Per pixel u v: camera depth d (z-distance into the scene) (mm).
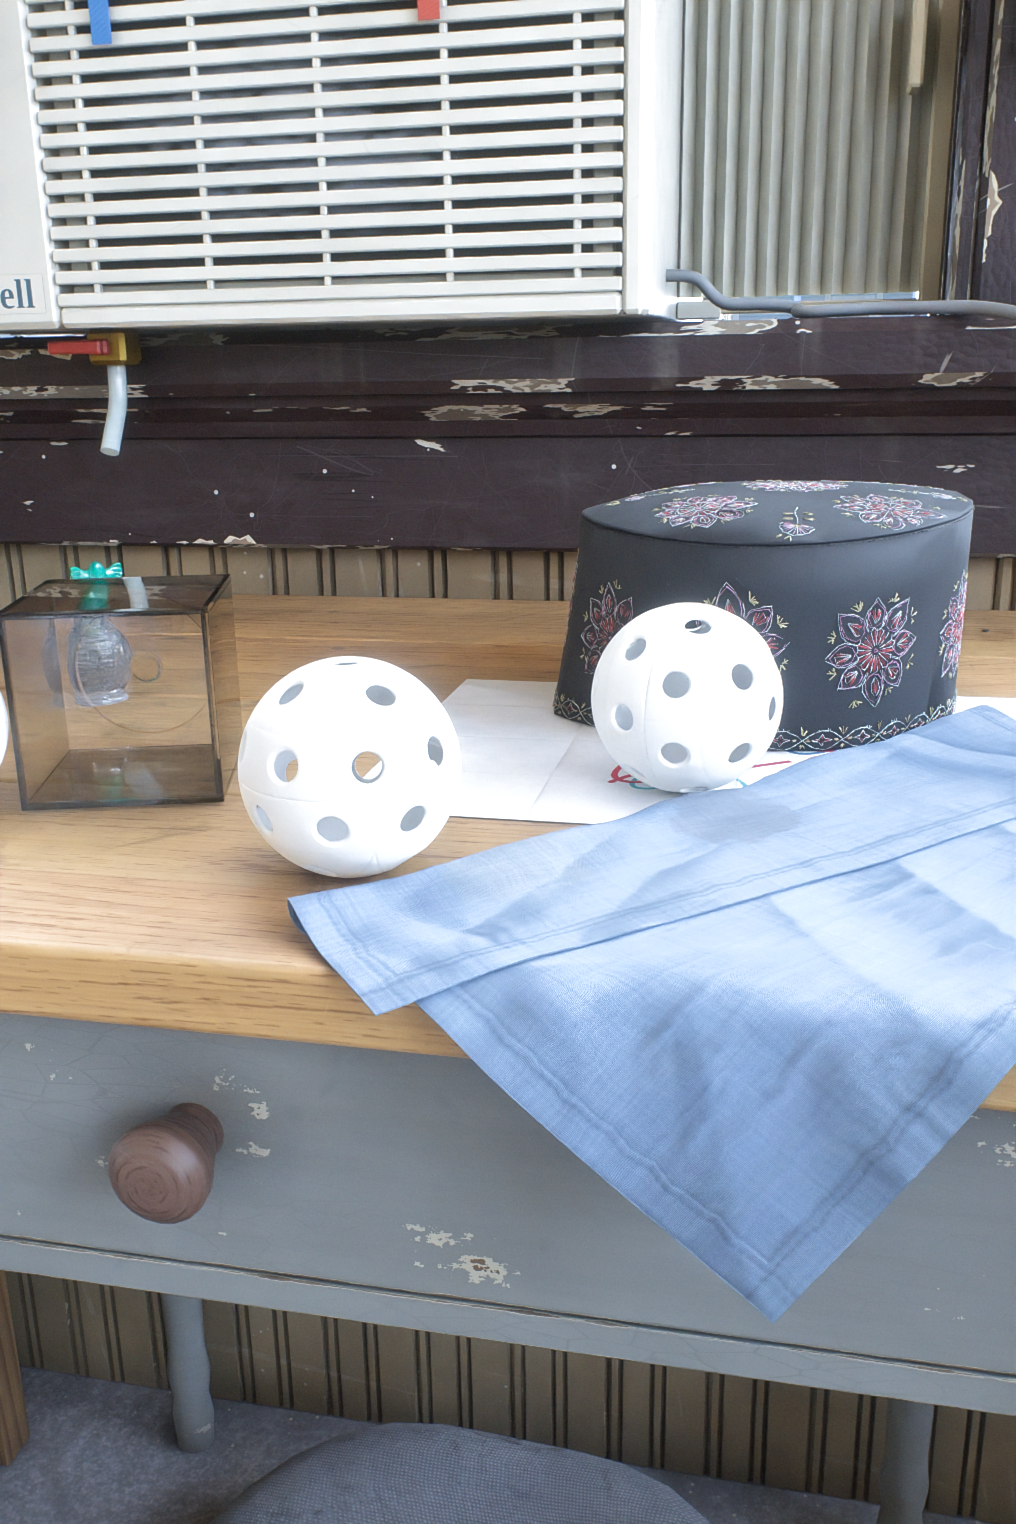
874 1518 1071
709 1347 421
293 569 958
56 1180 457
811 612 534
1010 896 408
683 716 470
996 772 521
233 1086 429
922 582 548
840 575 531
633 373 809
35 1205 462
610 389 820
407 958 371
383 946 379
